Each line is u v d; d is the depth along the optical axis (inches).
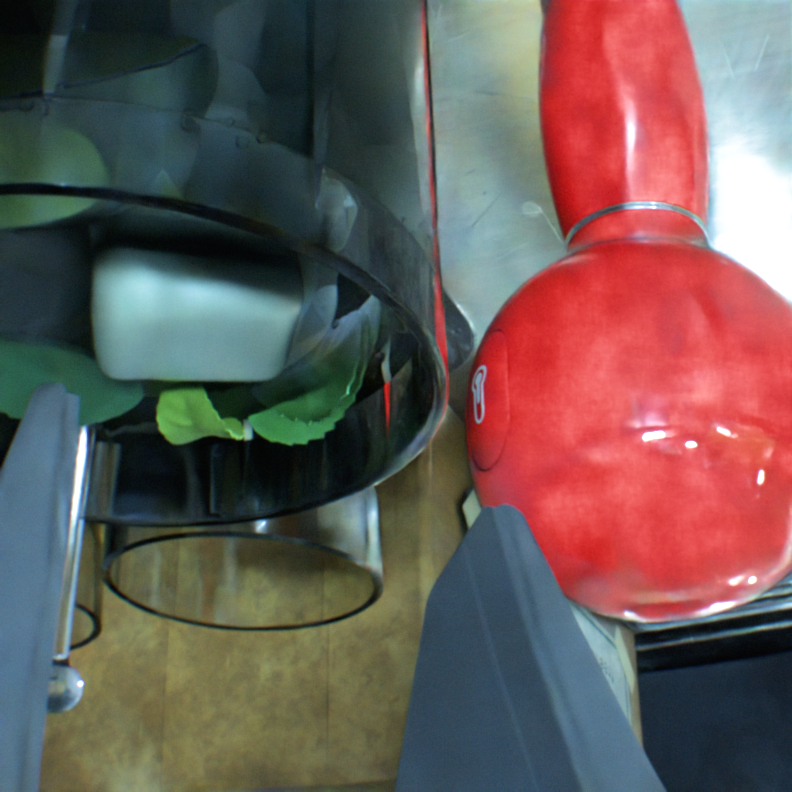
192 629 17.21
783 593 23.85
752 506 9.02
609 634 24.38
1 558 3.00
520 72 13.19
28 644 2.84
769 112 13.88
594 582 9.24
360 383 6.80
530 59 13.04
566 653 3.76
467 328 15.85
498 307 16.81
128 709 16.87
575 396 9.05
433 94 13.39
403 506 17.21
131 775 16.36
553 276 9.80
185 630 17.23
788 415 9.22
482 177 14.58
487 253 15.80
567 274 9.73
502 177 14.60
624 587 9.21
